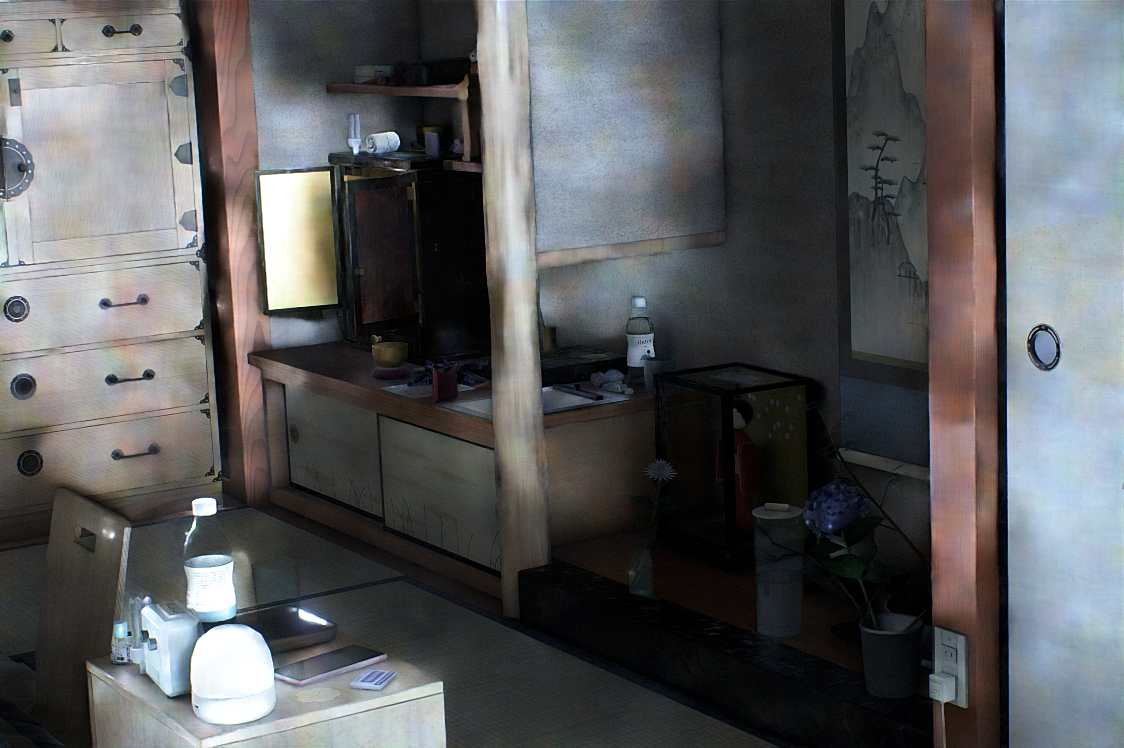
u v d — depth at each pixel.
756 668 3.846
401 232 5.310
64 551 3.948
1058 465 3.195
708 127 4.727
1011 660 3.339
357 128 5.645
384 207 5.261
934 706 3.438
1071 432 3.163
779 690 3.794
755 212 4.689
